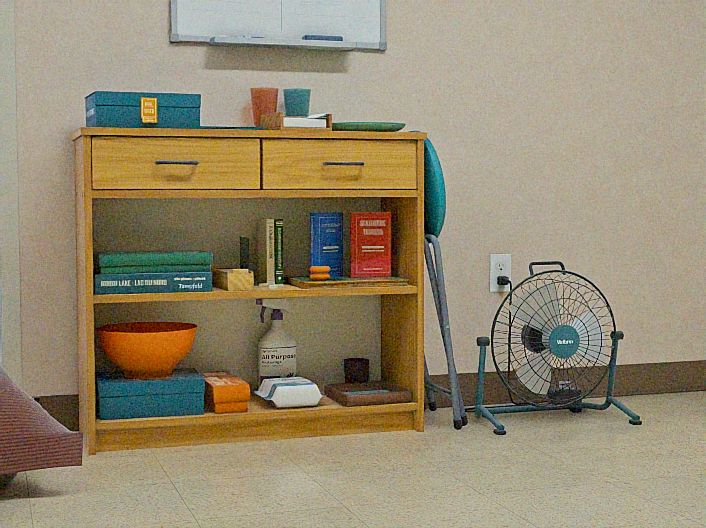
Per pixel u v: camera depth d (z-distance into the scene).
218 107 3.166
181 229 3.137
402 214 3.138
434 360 3.406
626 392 3.611
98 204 3.064
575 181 3.519
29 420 2.410
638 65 3.565
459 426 3.079
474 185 3.416
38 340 3.051
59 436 2.413
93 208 3.061
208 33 3.133
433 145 3.369
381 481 2.530
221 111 3.169
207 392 2.980
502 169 3.441
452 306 3.415
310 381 3.035
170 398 2.882
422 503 2.347
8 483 2.499
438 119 3.369
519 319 3.153
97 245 3.069
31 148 3.019
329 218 3.112
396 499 2.379
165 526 2.189
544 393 3.187
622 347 3.602
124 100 2.820
